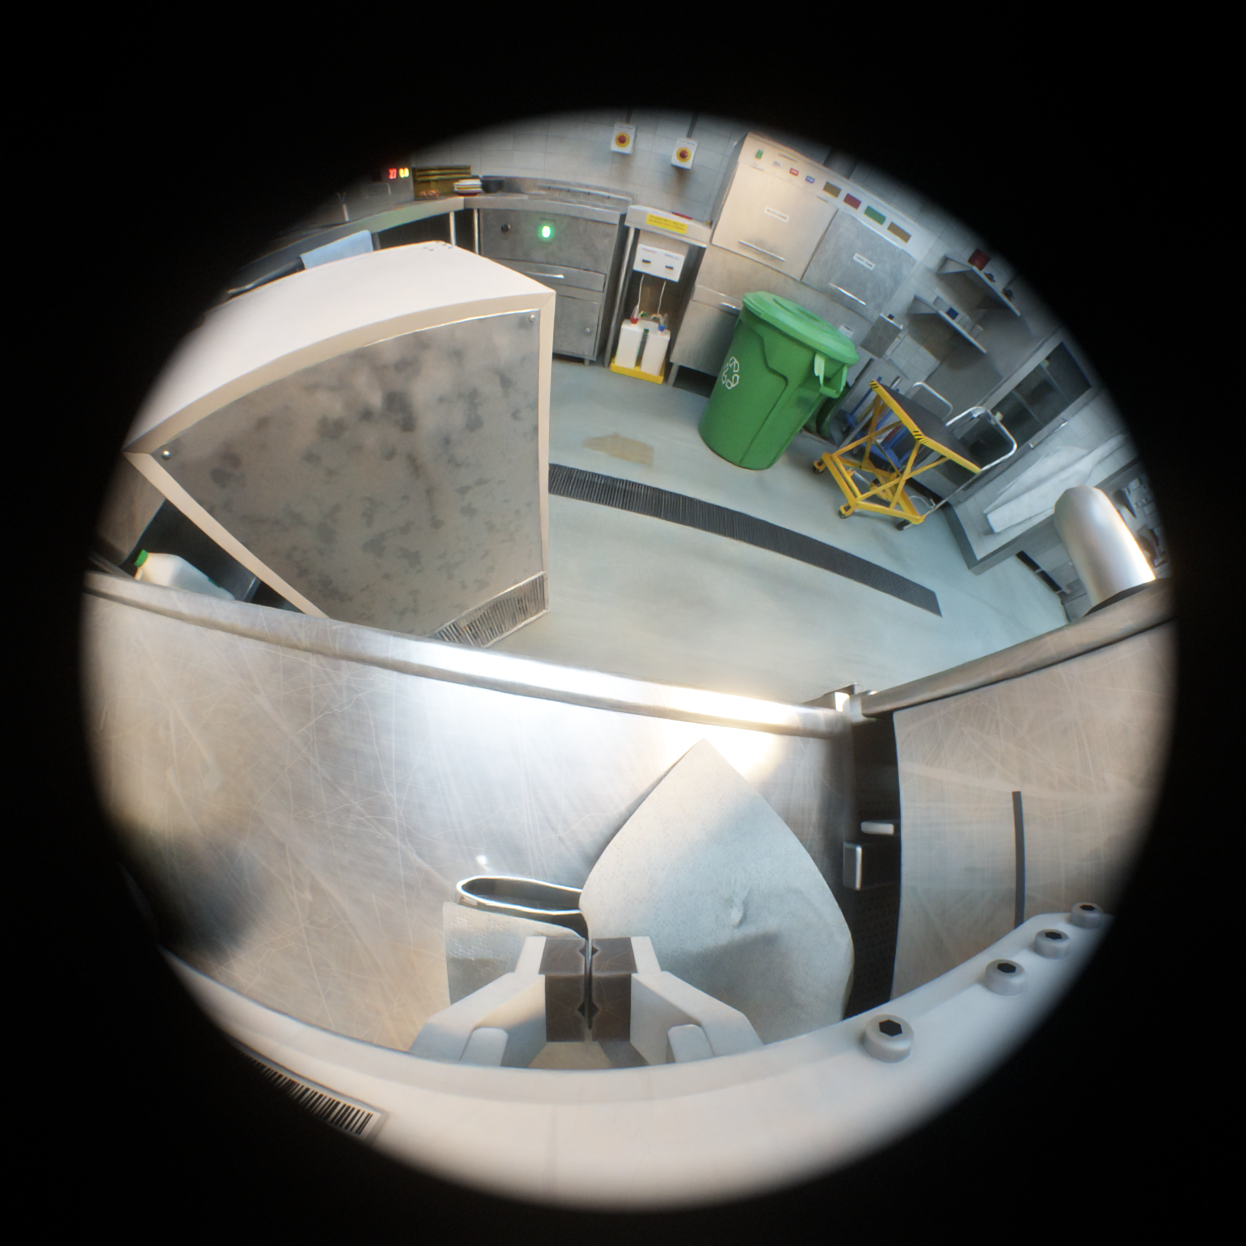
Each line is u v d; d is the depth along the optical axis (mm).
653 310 1716
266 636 103
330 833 92
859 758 320
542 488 564
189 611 94
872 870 131
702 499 1412
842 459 1681
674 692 134
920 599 1602
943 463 1933
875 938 284
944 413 1559
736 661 1152
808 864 125
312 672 109
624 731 130
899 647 1403
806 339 902
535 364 346
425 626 668
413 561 499
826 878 126
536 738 122
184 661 92
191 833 73
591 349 1534
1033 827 63
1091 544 62
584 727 127
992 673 88
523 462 483
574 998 50
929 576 1721
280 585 341
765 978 104
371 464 319
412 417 307
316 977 71
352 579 433
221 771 85
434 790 107
